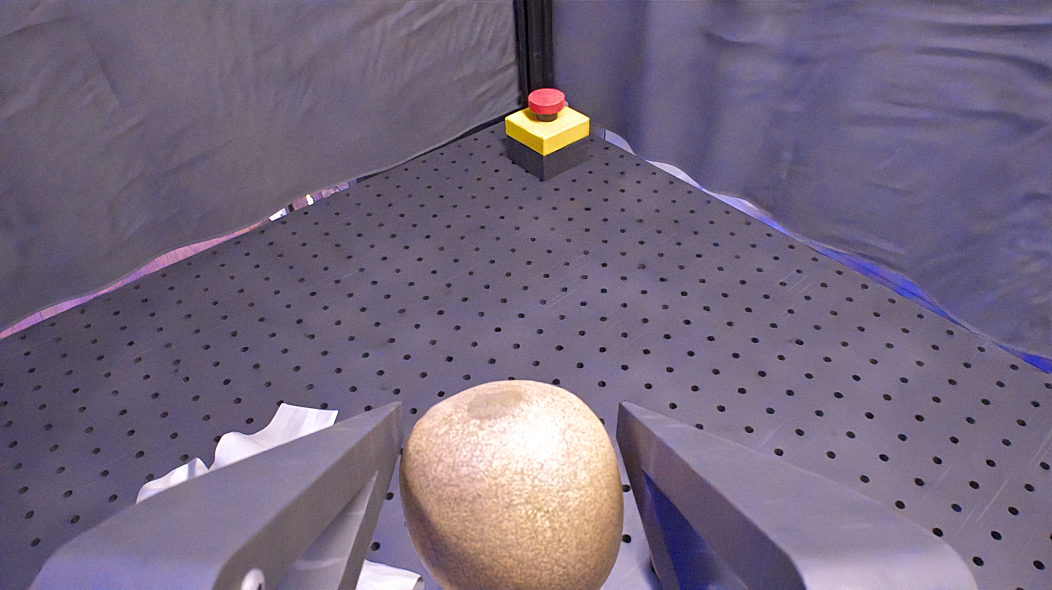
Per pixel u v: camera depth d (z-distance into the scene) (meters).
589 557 0.122
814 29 0.519
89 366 0.533
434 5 0.679
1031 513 0.402
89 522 0.427
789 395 0.488
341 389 0.504
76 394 0.511
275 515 0.081
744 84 0.590
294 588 0.105
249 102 0.613
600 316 0.550
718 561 0.110
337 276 0.605
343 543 0.112
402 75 0.695
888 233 0.557
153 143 0.577
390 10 0.648
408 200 0.693
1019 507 0.406
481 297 0.575
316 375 0.516
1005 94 0.438
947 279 0.526
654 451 0.118
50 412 0.499
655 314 0.549
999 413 0.459
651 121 0.698
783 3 0.532
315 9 0.604
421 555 0.131
